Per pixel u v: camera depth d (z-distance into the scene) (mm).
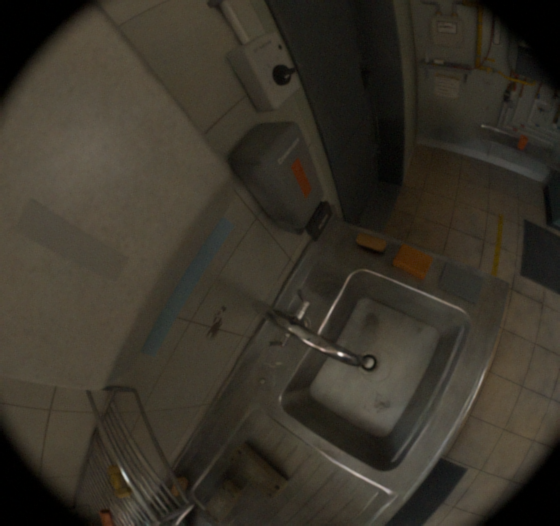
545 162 793
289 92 309
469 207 1362
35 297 93
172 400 414
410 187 1649
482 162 1442
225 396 568
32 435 143
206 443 565
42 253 92
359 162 1319
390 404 632
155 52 165
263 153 279
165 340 355
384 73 907
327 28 599
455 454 762
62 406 199
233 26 203
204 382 491
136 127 116
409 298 618
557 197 840
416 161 1732
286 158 304
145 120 119
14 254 75
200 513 434
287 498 413
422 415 433
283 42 296
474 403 859
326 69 715
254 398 588
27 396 147
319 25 563
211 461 529
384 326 764
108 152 109
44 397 172
